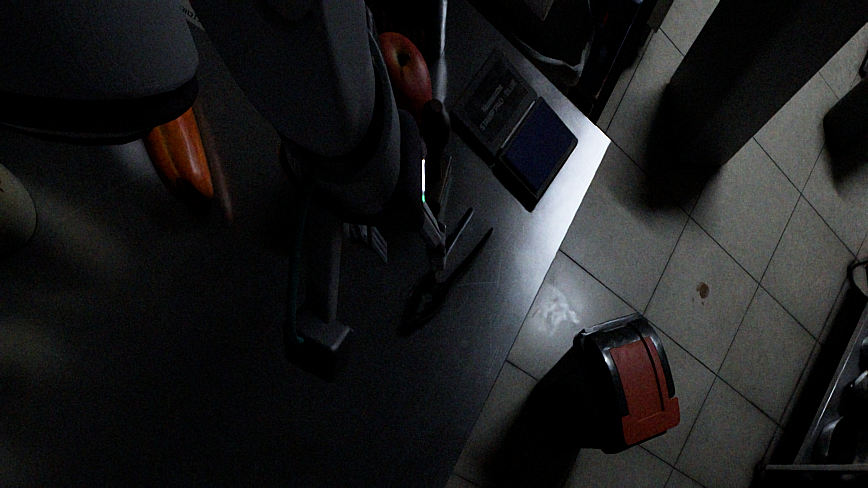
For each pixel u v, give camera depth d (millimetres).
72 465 279
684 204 1364
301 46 65
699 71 1154
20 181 252
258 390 309
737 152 1405
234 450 309
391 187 117
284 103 76
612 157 1259
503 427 1259
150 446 291
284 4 52
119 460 287
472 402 364
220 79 277
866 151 1599
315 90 72
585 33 596
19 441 268
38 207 256
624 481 1432
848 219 1615
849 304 1679
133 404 285
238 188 288
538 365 1270
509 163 338
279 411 315
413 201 123
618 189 1280
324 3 60
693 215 1381
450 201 336
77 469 280
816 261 1589
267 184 294
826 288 1625
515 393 1257
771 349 1574
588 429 1006
